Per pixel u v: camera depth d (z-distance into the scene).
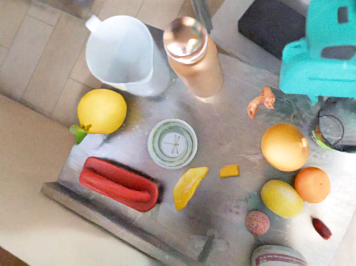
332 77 0.374
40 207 0.572
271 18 1.204
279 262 0.465
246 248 0.576
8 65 1.715
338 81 0.375
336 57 0.313
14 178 0.648
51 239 0.482
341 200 0.552
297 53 0.361
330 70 0.357
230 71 0.612
